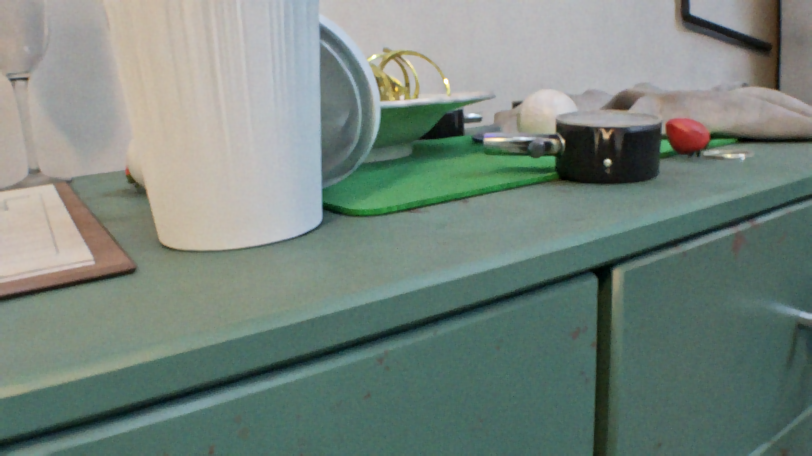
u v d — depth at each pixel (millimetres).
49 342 137
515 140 311
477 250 192
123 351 130
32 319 154
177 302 161
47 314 157
